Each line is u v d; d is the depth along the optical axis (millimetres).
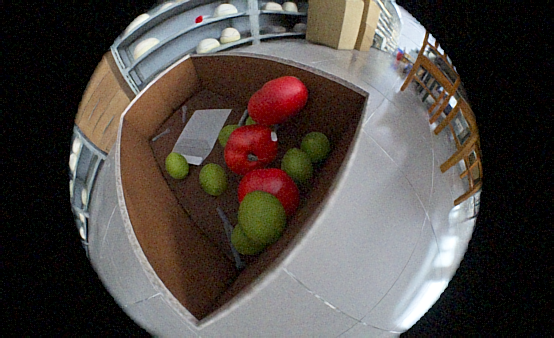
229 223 230
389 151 301
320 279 190
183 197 256
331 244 219
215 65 262
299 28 791
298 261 209
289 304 167
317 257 210
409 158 291
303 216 113
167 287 52
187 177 276
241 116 345
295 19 862
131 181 119
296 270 202
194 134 328
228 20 572
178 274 80
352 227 229
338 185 78
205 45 511
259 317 150
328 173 142
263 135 210
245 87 286
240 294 56
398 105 417
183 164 247
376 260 190
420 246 169
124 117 186
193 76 347
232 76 272
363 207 244
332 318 135
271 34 699
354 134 111
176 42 501
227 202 253
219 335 100
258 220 130
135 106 211
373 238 214
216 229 231
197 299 66
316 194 132
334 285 180
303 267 204
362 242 214
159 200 173
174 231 146
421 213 214
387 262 181
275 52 599
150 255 68
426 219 201
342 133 223
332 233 228
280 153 295
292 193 193
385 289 143
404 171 273
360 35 681
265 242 135
